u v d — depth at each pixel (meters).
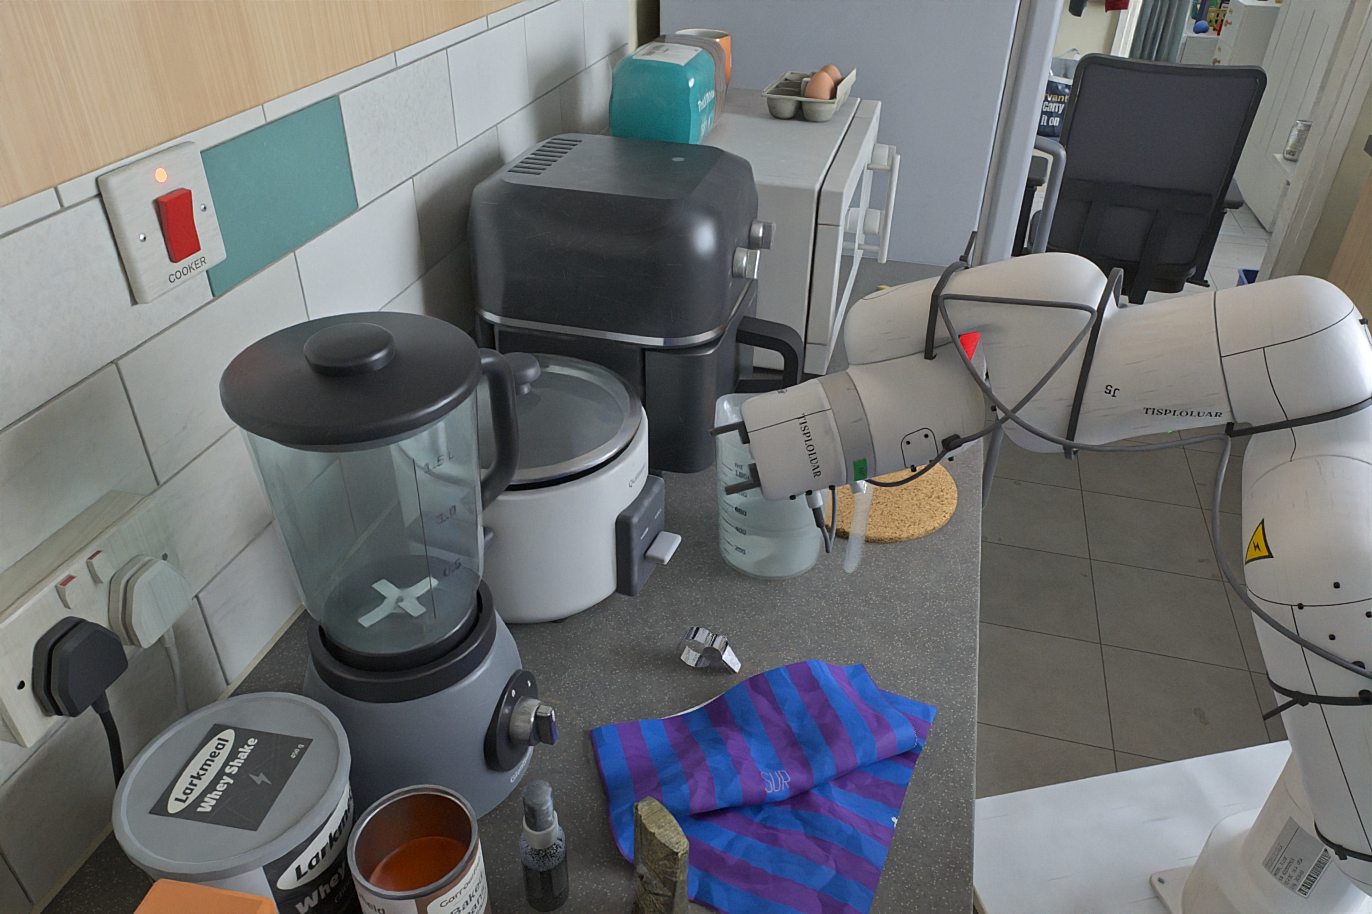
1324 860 0.677
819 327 1.221
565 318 0.976
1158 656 2.140
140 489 0.681
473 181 1.098
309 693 0.666
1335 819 0.550
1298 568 0.493
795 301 1.210
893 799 0.733
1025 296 0.589
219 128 0.701
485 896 0.611
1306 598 0.493
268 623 0.851
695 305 0.951
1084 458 2.794
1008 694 2.040
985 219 1.600
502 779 0.704
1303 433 0.550
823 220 1.147
